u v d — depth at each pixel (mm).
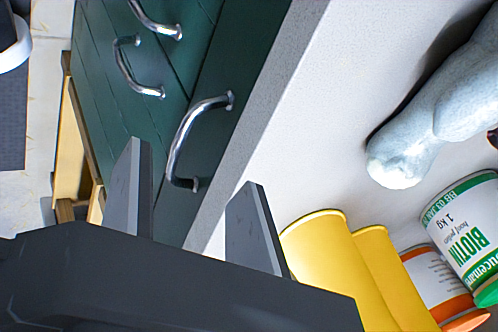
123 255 109
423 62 342
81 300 95
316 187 424
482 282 510
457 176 541
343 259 437
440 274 650
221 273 122
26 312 94
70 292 95
